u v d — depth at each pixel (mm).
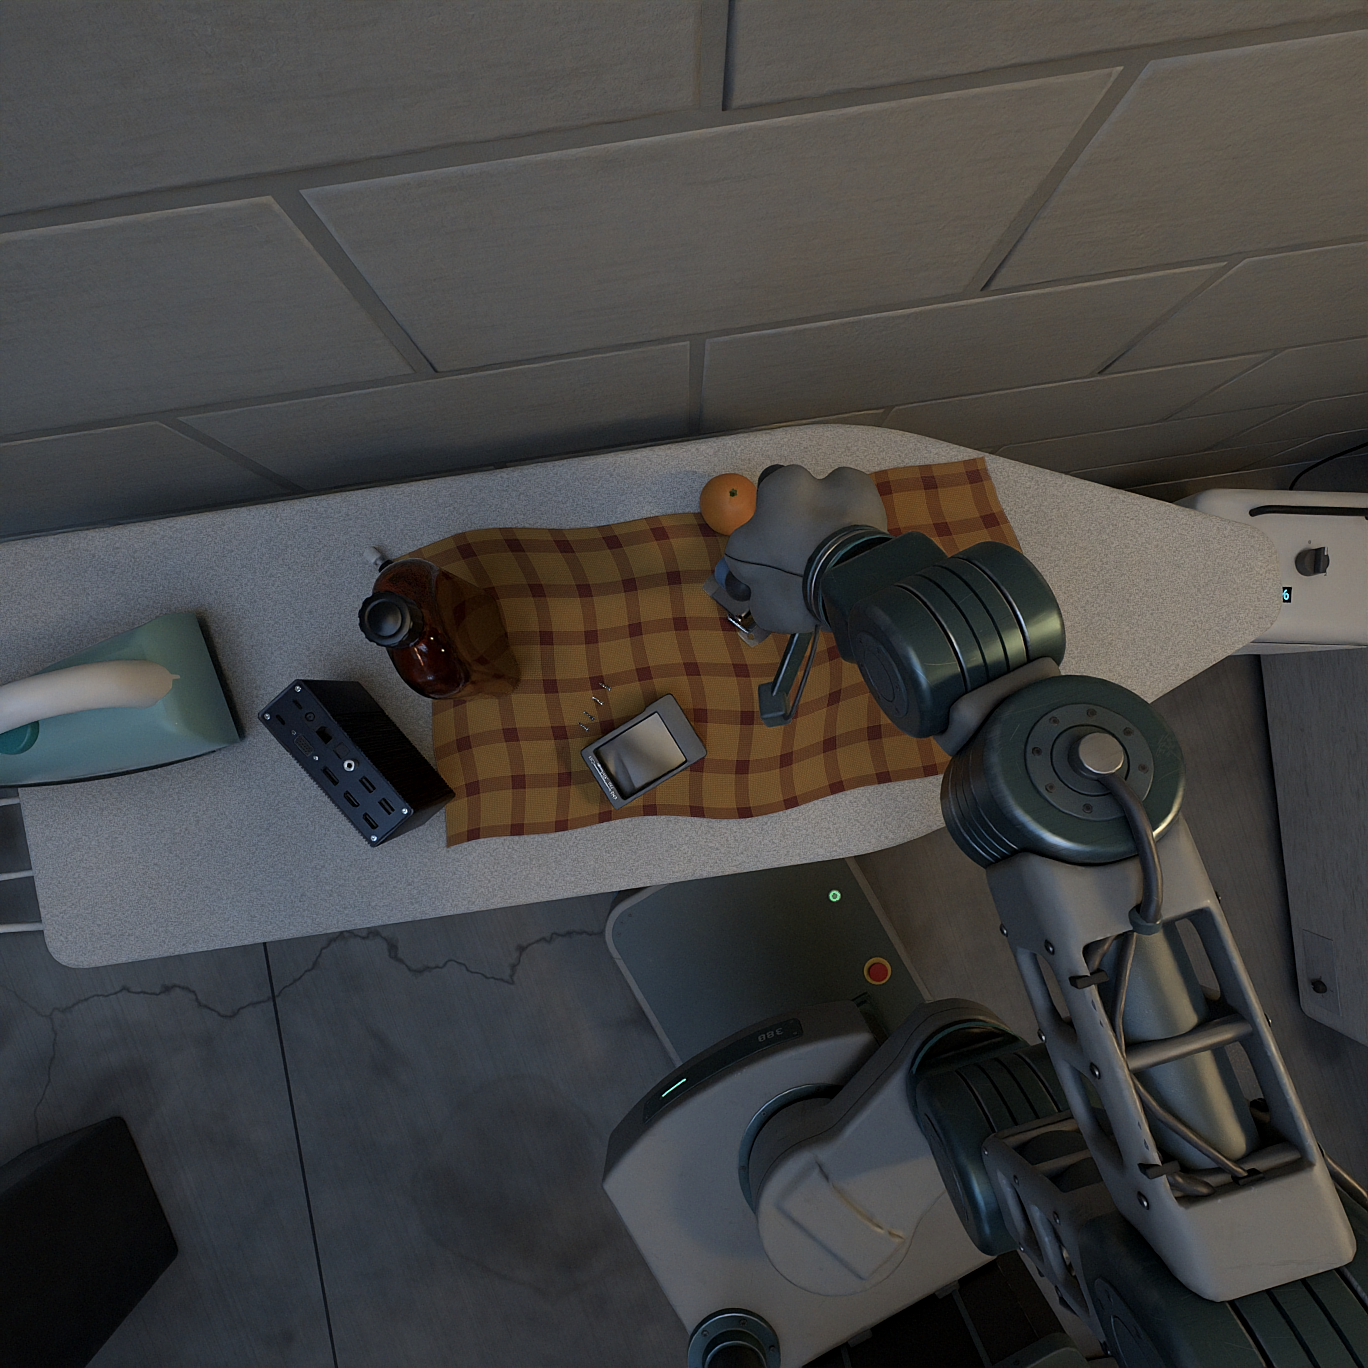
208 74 307
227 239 406
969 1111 496
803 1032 711
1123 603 627
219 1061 1532
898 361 699
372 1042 1532
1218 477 1494
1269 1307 241
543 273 479
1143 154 447
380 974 1527
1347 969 1367
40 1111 1535
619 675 627
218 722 593
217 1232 1546
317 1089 1535
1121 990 261
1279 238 574
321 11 288
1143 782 260
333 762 538
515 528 621
